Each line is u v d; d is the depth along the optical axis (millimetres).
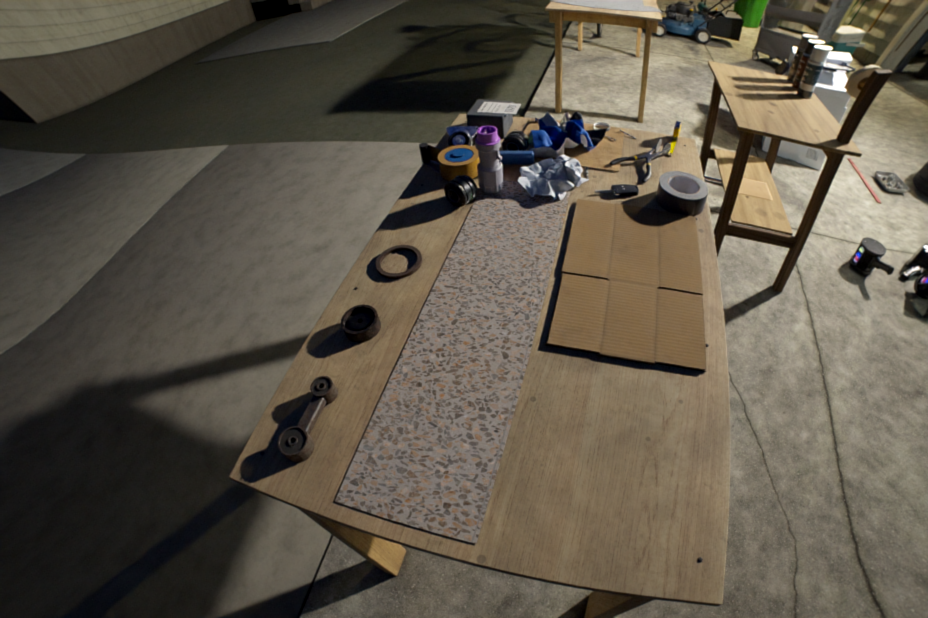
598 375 737
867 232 2119
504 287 881
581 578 530
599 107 3192
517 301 855
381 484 638
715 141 2814
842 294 1824
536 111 3178
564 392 721
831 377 1539
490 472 641
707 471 607
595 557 547
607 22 2592
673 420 669
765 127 1363
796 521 1203
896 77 3761
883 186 2401
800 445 1376
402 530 592
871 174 2535
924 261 1818
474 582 1221
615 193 1050
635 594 506
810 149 2517
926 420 1366
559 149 1120
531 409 706
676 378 719
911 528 1144
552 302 849
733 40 4748
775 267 1973
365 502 620
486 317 835
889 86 3616
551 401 713
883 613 1021
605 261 902
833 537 1149
